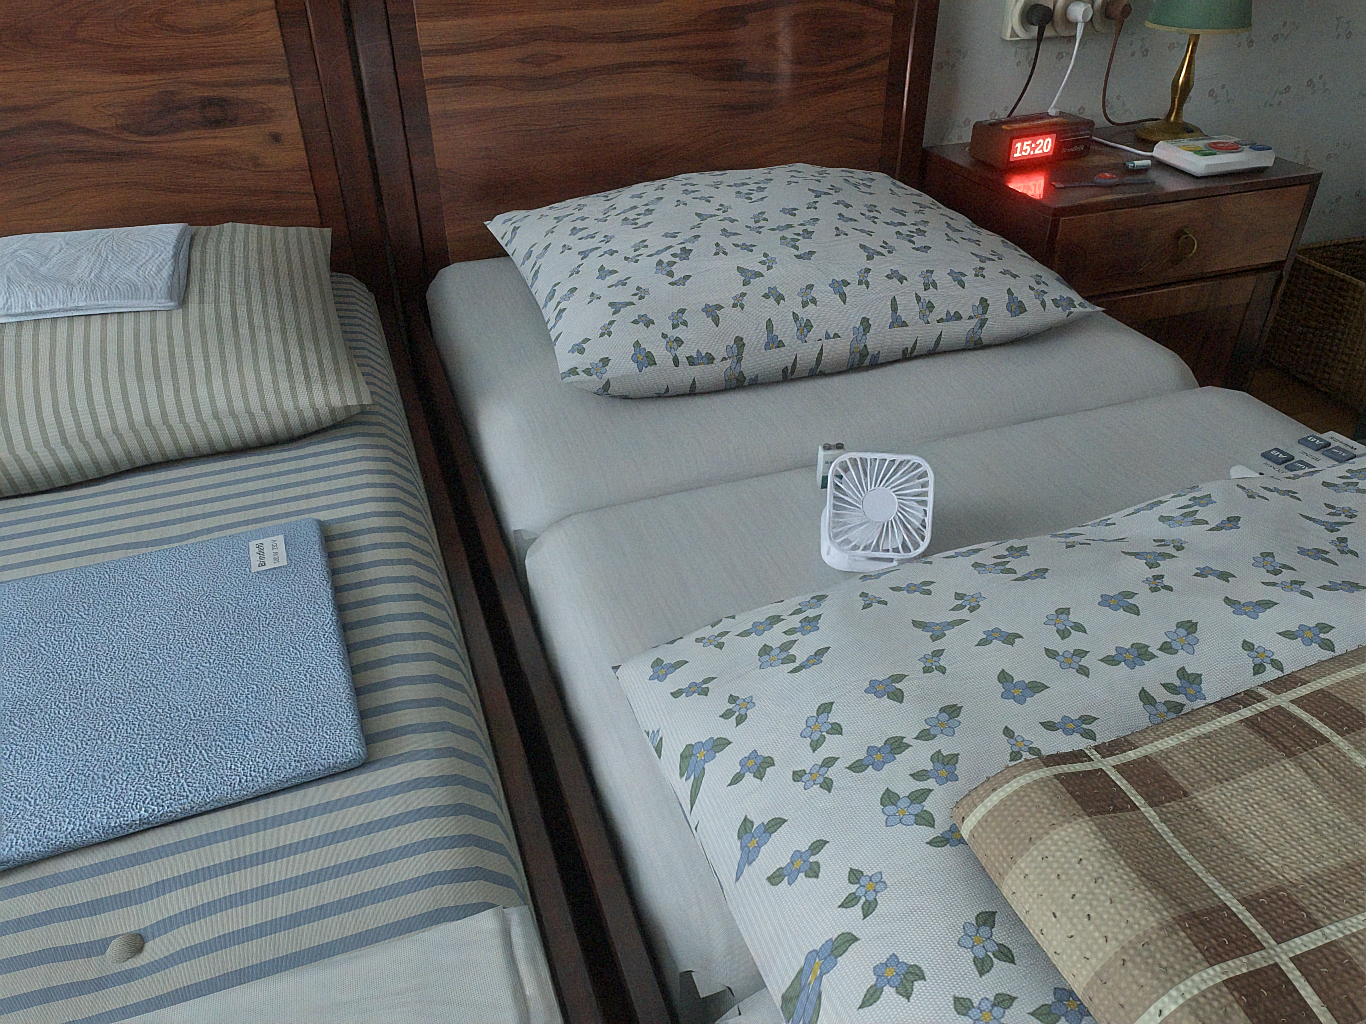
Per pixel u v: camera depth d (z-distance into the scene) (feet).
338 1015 1.848
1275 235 5.809
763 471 3.628
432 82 4.985
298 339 3.642
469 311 4.684
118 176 4.748
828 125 5.800
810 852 1.718
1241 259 5.820
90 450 3.340
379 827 2.228
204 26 4.547
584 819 2.593
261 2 4.571
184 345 3.478
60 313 3.488
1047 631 1.960
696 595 2.905
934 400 3.892
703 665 2.230
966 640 2.002
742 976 2.081
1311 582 2.034
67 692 2.504
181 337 3.494
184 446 3.456
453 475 4.355
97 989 1.941
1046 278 4.200
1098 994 1.275
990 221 5.706
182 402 3.375
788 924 1.695
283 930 2.020
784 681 2.055
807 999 1.637
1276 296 6.048
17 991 1.927
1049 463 3.478
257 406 3.435
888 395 3.923
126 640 2.664
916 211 4.457
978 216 5.803
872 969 1.504
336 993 1.884
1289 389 7.534
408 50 4.886
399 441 3.800
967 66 6.104
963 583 2.190
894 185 4.767
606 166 5.498
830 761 1.829
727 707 2.075
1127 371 4.090
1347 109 7.269
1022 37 6.005
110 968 1.985
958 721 1.817
